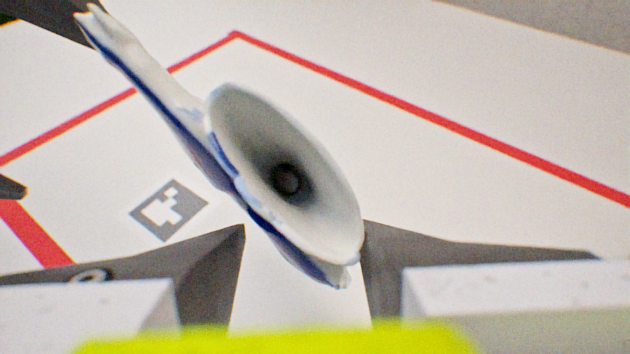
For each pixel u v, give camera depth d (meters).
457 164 0.291
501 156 0.297
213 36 0.433
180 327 0.058
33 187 0.278
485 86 0.362
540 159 0.294
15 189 0.099
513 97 0.349
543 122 0.325
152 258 0.072
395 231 0.091
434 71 0.380
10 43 0.425
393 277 0.063
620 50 0.477
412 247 0.072
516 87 0.360
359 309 0.214
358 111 0.337
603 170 0.286
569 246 0.241
